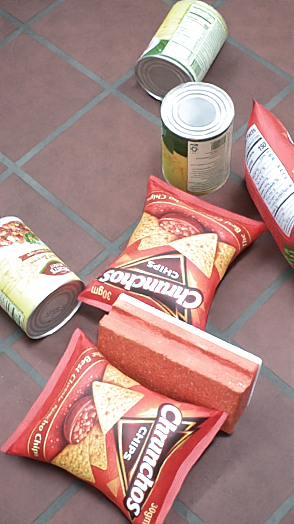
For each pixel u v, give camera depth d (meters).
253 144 0.906
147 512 0.802
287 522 0.826
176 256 0.904
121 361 0.868
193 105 0.951
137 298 0.897
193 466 0.857
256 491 0.842
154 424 0.815
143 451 0.806
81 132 1.064
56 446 0.823
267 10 1.158
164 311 0.889
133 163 1.038
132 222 0.998
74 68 1.115
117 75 1.107
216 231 0.925
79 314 0.943
